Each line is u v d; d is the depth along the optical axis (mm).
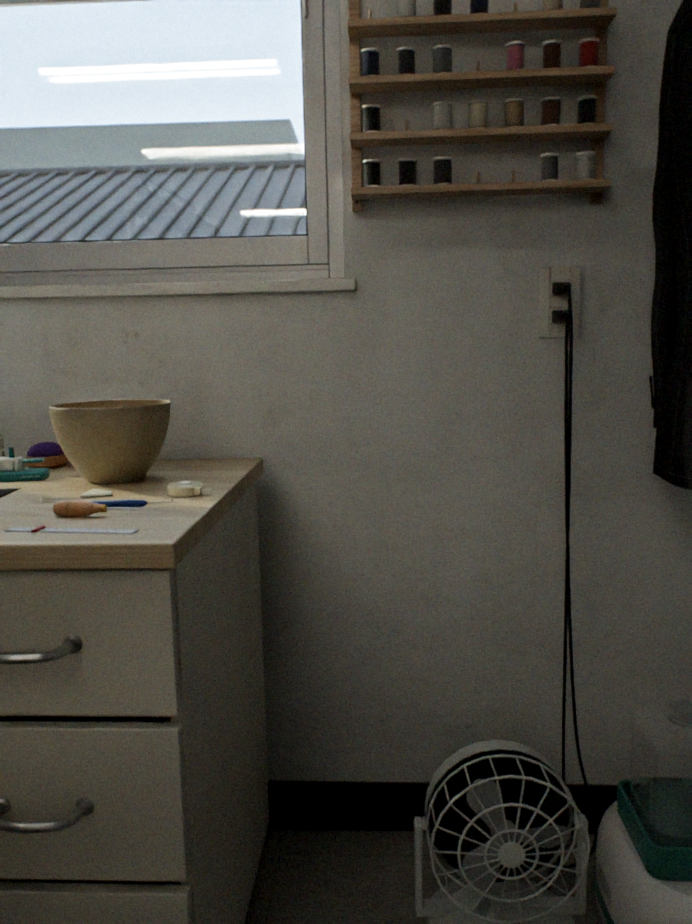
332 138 1402
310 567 1512
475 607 1507
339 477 1482
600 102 1340
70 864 927
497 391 1440
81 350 1470
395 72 1364
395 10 1348
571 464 1454
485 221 1394
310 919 1346
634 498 1457
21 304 1463
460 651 1522
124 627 876
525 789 1336
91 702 893
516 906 1284
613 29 1334
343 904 1380
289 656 1543
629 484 1454
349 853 1516
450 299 1419
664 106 1258
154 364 1467
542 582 1492
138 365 1469
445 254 1407
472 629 1514
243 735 1277
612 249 1390
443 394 1446
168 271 1455
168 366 1466
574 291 1397
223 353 1457
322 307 1434
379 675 1539
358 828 1584
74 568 847
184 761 920
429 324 1428
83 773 907
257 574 1431
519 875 1196
